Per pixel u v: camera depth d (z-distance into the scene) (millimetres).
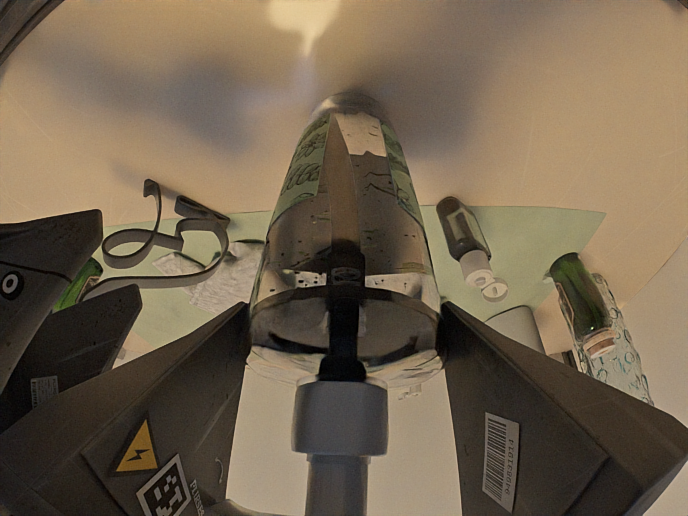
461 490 57
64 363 72
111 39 120
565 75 129
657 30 65
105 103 160
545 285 321
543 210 226
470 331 66
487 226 250
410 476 454
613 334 192
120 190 233
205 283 310
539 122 163
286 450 514
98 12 100
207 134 192
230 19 126
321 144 113
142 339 582
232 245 284
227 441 66
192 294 342
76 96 149
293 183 102
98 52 125
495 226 249
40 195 231
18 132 158
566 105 146
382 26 130
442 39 132
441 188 223
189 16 121
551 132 166
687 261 211
